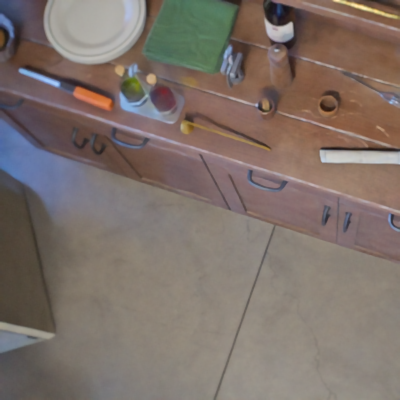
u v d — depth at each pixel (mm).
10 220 2535
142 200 2782
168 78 1932
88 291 2698
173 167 2319
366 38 1956
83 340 2654
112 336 2657
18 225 2602
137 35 1929
